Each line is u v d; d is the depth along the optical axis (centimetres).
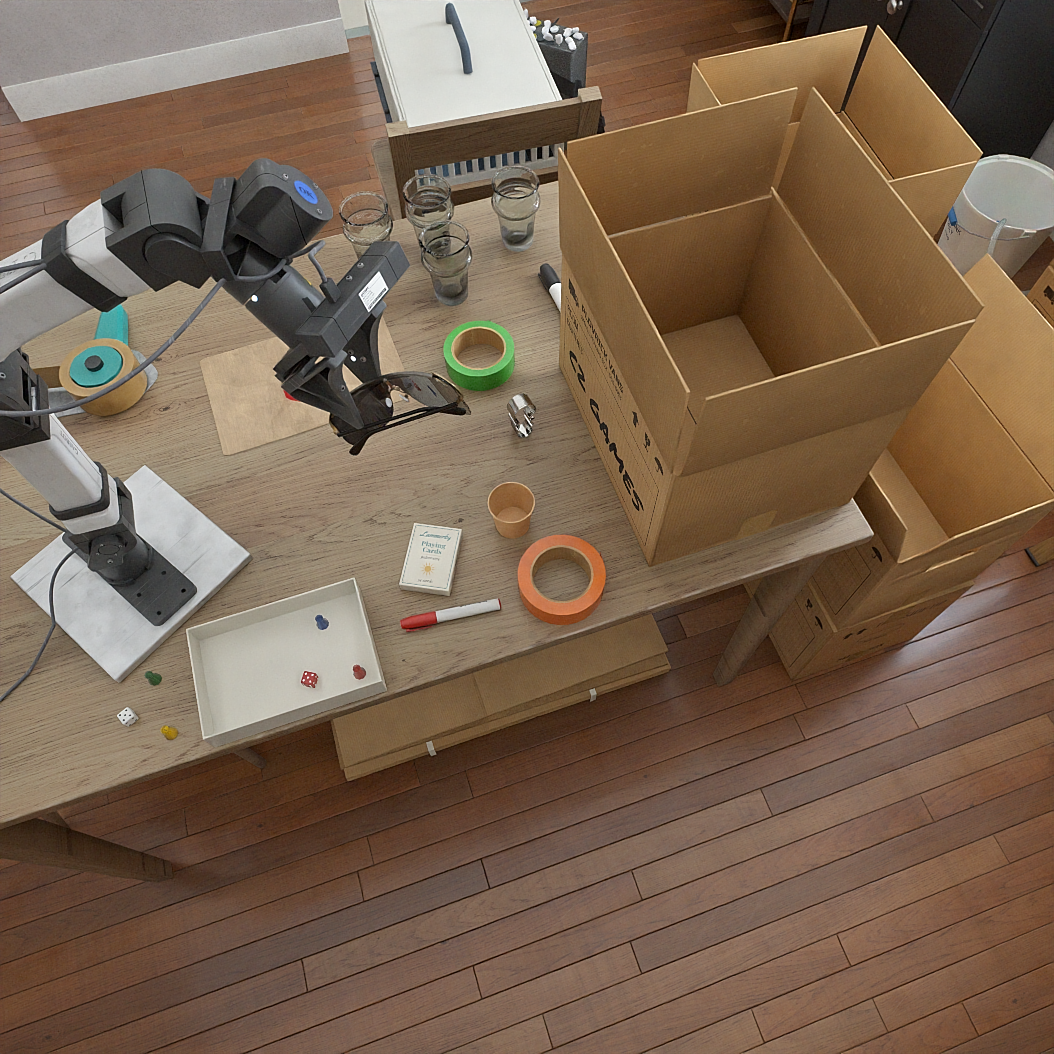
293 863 164.6
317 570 111.7
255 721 98.1
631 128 95.0
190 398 125.0
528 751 174.5
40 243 68.7
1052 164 235.8
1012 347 137.9
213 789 171.3
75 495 91.3
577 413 123.3
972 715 177.4
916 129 147.3
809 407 85.9
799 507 111.0
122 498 100.5
